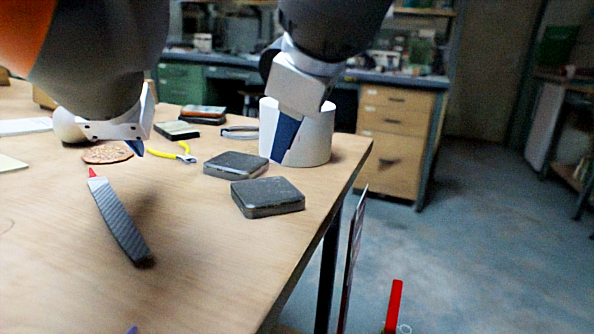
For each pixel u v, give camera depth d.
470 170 3.206
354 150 0.769
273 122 0.625
